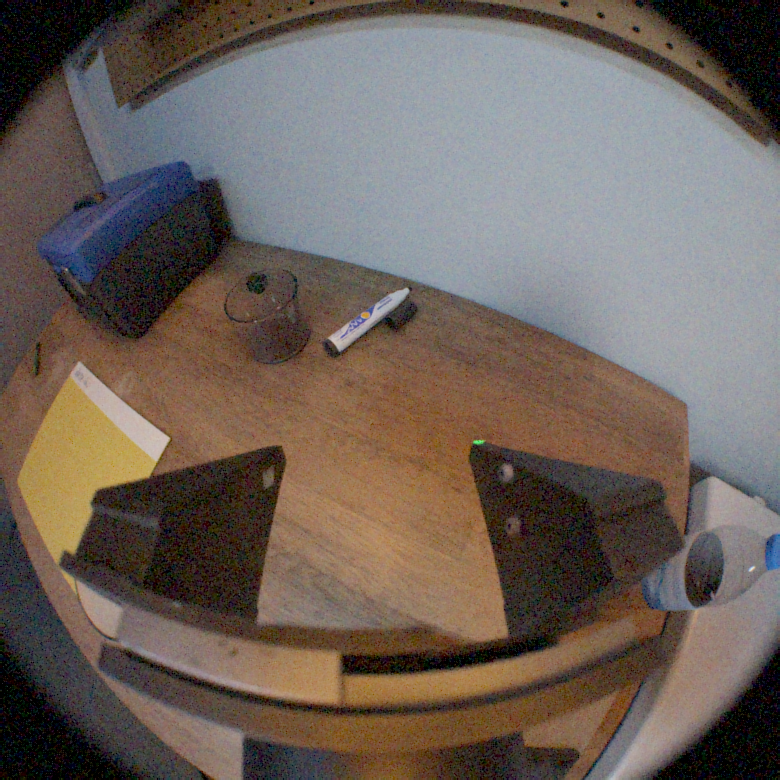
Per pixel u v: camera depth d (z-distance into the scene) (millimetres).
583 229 230
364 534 230
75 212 279
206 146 312
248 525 94
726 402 246
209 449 265
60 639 303
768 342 155
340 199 332
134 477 243
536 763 92
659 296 229
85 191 404
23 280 338
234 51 170
